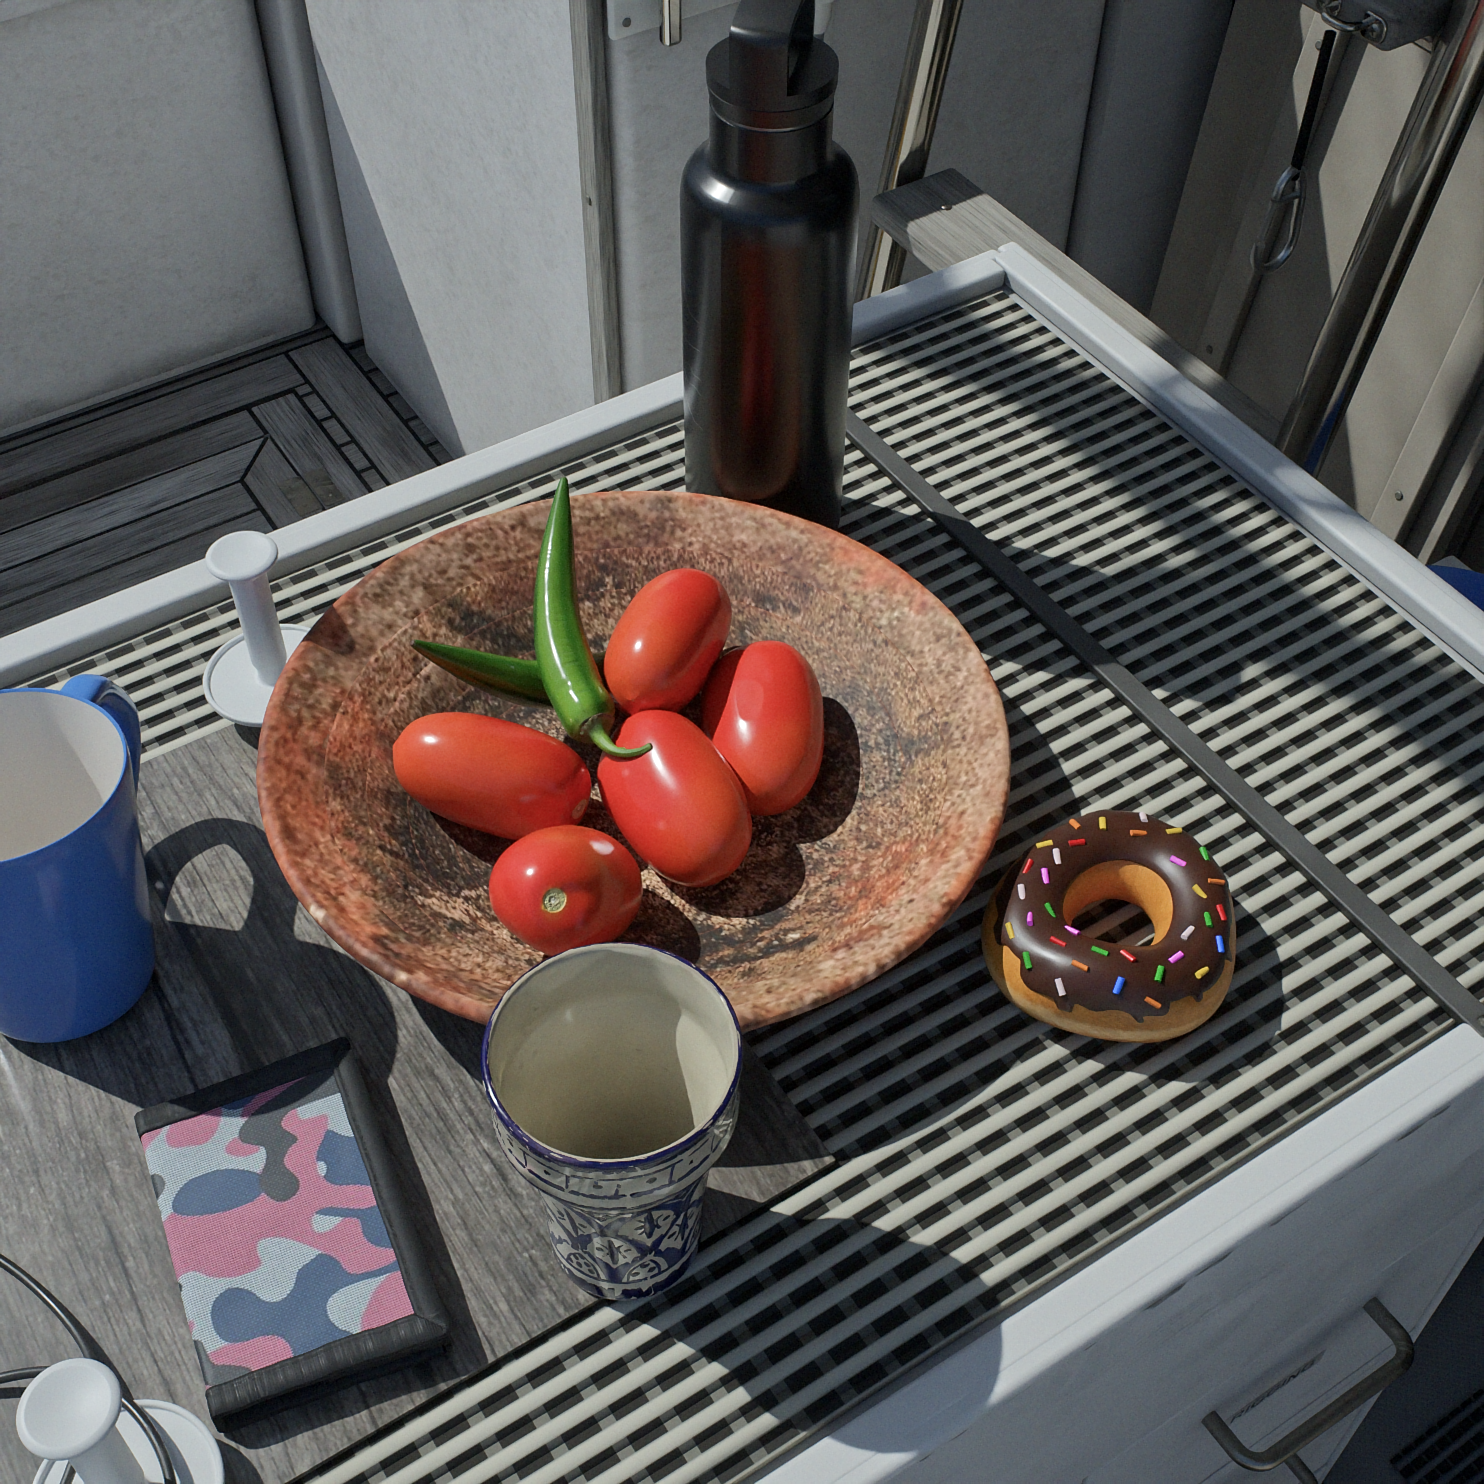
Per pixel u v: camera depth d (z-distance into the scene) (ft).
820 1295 2.143
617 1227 1.962
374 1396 2.054
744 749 2.498
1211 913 2.343
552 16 4.512
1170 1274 2.140
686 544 2.773
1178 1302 2.192
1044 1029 2.377
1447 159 3.279
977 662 2.576
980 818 2.398
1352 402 4.997
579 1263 2.078
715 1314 2.128
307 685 2.507
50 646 2.779
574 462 3.087
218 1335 2.048
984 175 5.296
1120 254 5.829
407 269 6.222
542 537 2.749
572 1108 2.092
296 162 6.595
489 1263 2.156
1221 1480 3.531
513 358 5.706
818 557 2.742
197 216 6.574
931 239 4.316
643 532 2.775
